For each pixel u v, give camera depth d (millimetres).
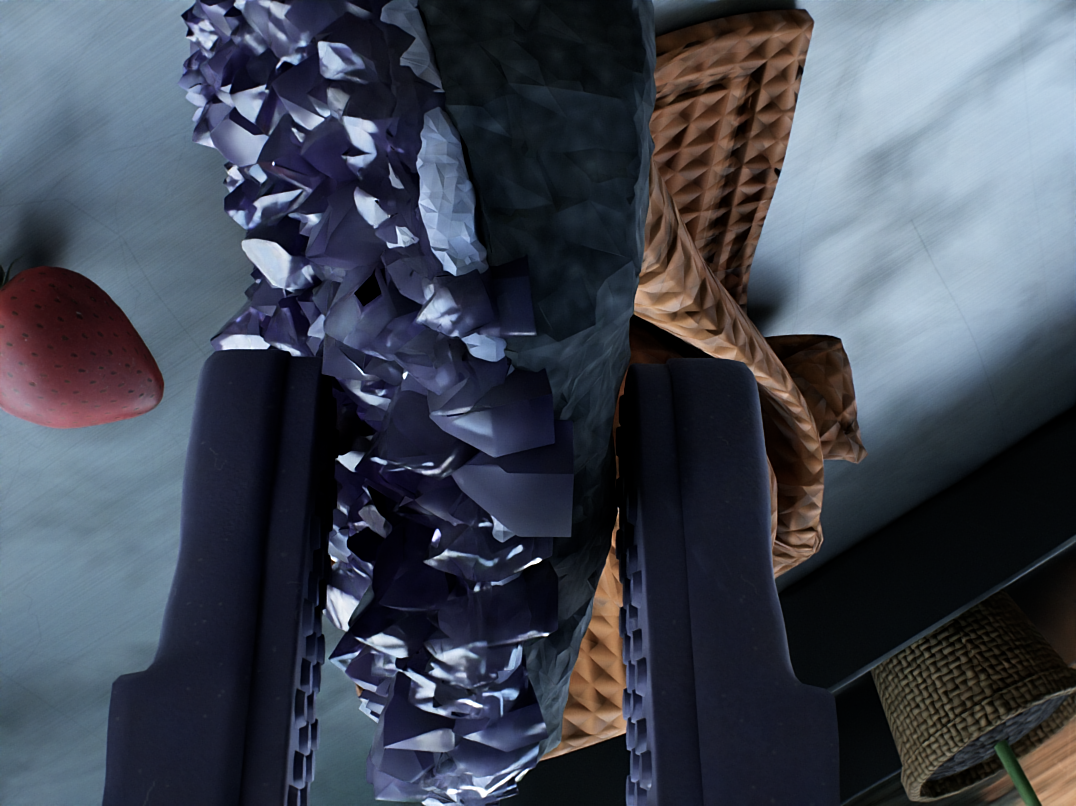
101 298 239
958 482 458
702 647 133
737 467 145
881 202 330
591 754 461
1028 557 430
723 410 149
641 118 118
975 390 416
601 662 312
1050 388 435
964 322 385
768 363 274
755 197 301
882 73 296
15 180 232
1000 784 558
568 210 117
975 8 292
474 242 115
